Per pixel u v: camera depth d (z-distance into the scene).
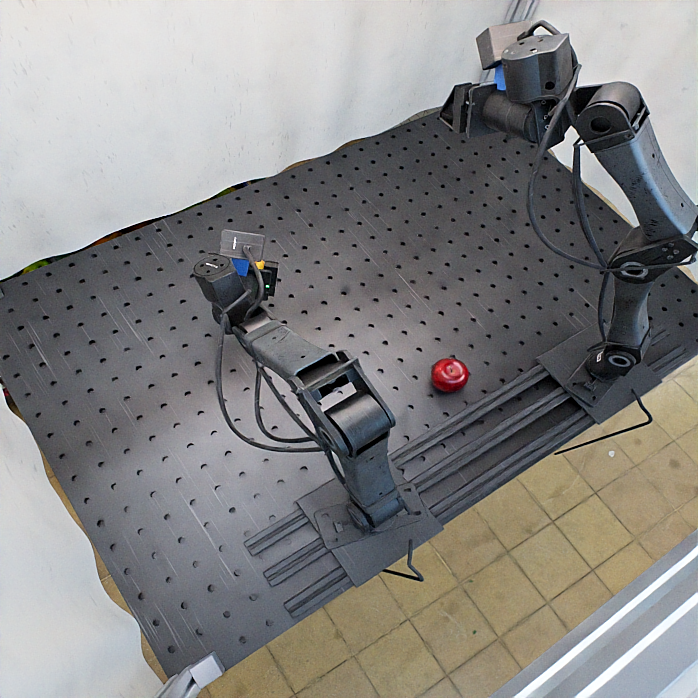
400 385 1.076
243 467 0.982
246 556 0.920
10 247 1.047
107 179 1.027
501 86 0.712
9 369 1.022
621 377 1.085
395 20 1.063
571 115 0.637
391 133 1.364
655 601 0.192
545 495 1.801
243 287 0.785
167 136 1.010
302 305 1.134
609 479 1.843
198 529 0.931
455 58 1.278
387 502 0.785
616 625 0.187
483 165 1.344
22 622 0.580
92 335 1.065
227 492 0.961
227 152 1.141
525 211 1.293
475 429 1.051
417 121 1.389
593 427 1.919
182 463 0.976
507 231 1.263
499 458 1.030
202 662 0.819
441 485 0.999
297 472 0.987
